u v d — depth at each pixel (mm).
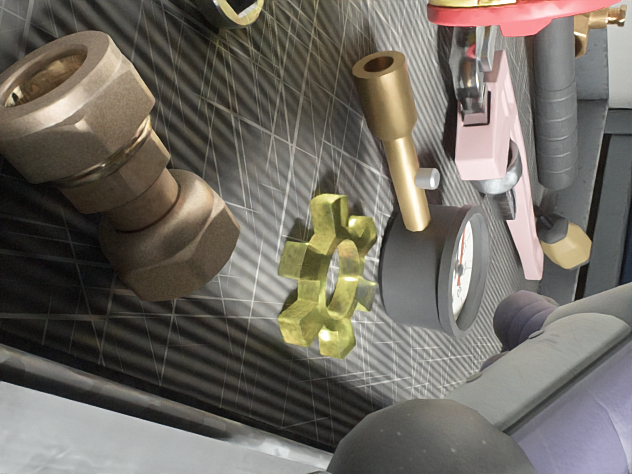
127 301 127
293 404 192
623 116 736
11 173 102
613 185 707
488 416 60
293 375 190
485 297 395
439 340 319
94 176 94
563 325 73
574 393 62
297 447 132
